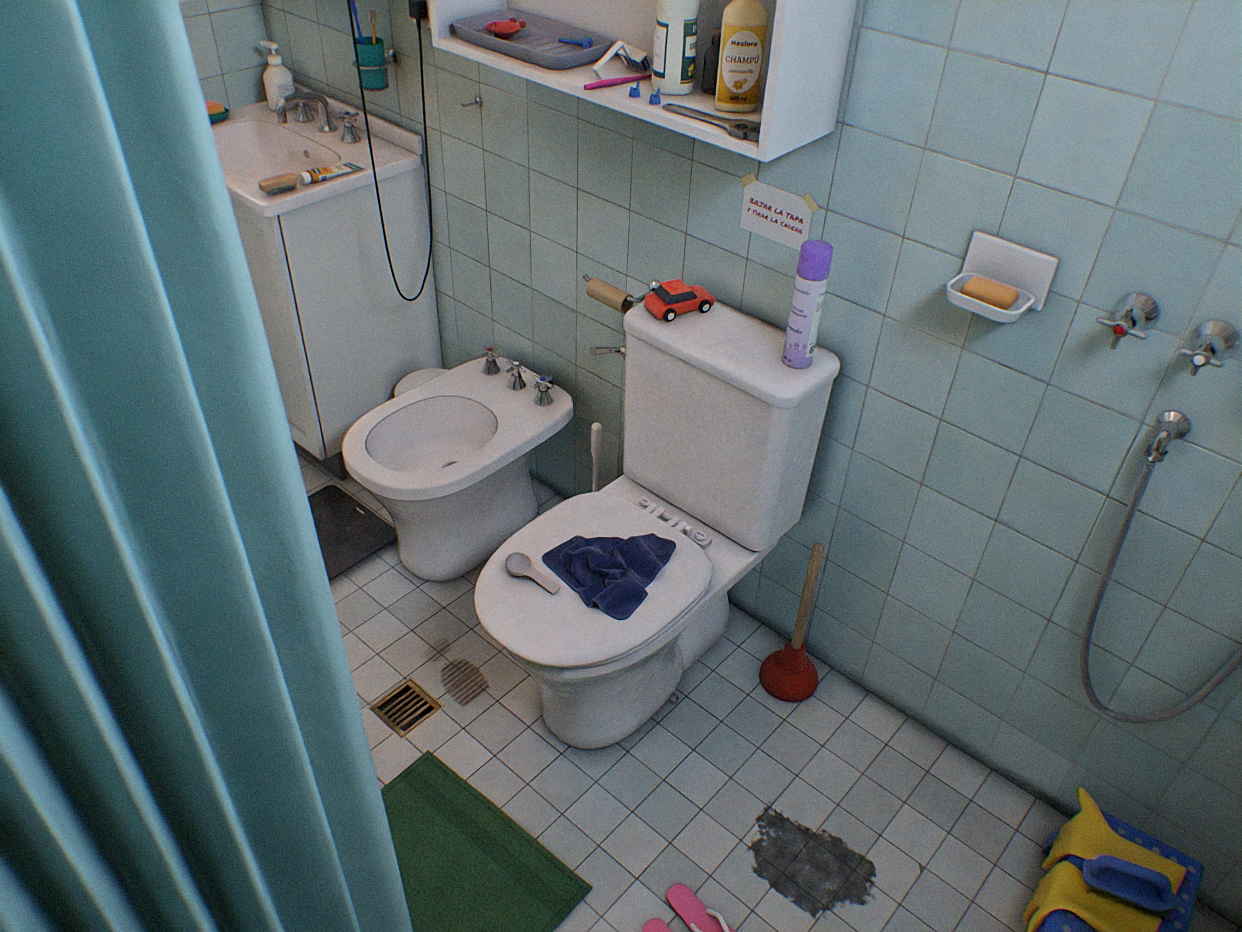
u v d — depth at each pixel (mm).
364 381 2608
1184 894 1659
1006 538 1774
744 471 1874
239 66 2607
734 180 1813
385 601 2372
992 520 1776
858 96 1571
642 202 1995
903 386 1772
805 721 2148
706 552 1977
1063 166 1408
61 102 461
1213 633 1587
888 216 1634
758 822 1952
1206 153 1280
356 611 2343
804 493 1997
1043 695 1884
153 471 620
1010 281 1530
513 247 2345
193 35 2481
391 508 2224
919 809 1990
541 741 2079
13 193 515
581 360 2370
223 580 670
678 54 1633
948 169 1526
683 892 1820
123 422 601
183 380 558
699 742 2094
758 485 1867
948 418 1739
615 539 1879
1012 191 1475
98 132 466
